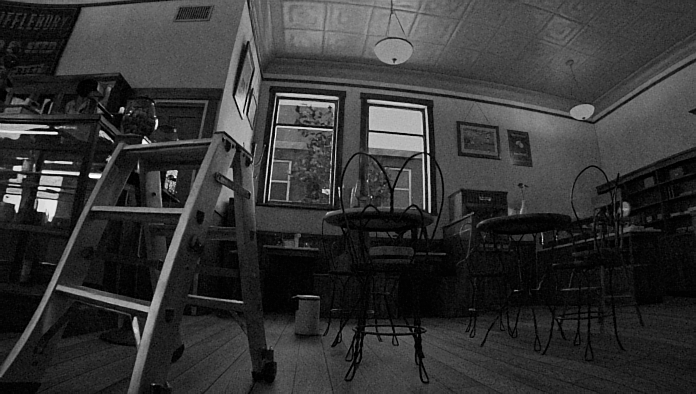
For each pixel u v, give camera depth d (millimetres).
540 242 5310
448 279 3918
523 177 5608
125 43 3416
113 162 974
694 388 831
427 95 5795
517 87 5864
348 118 5522
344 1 4208
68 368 854
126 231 3000
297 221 5024
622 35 3997
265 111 5408
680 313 2269
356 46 5145
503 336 2193
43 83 2915
